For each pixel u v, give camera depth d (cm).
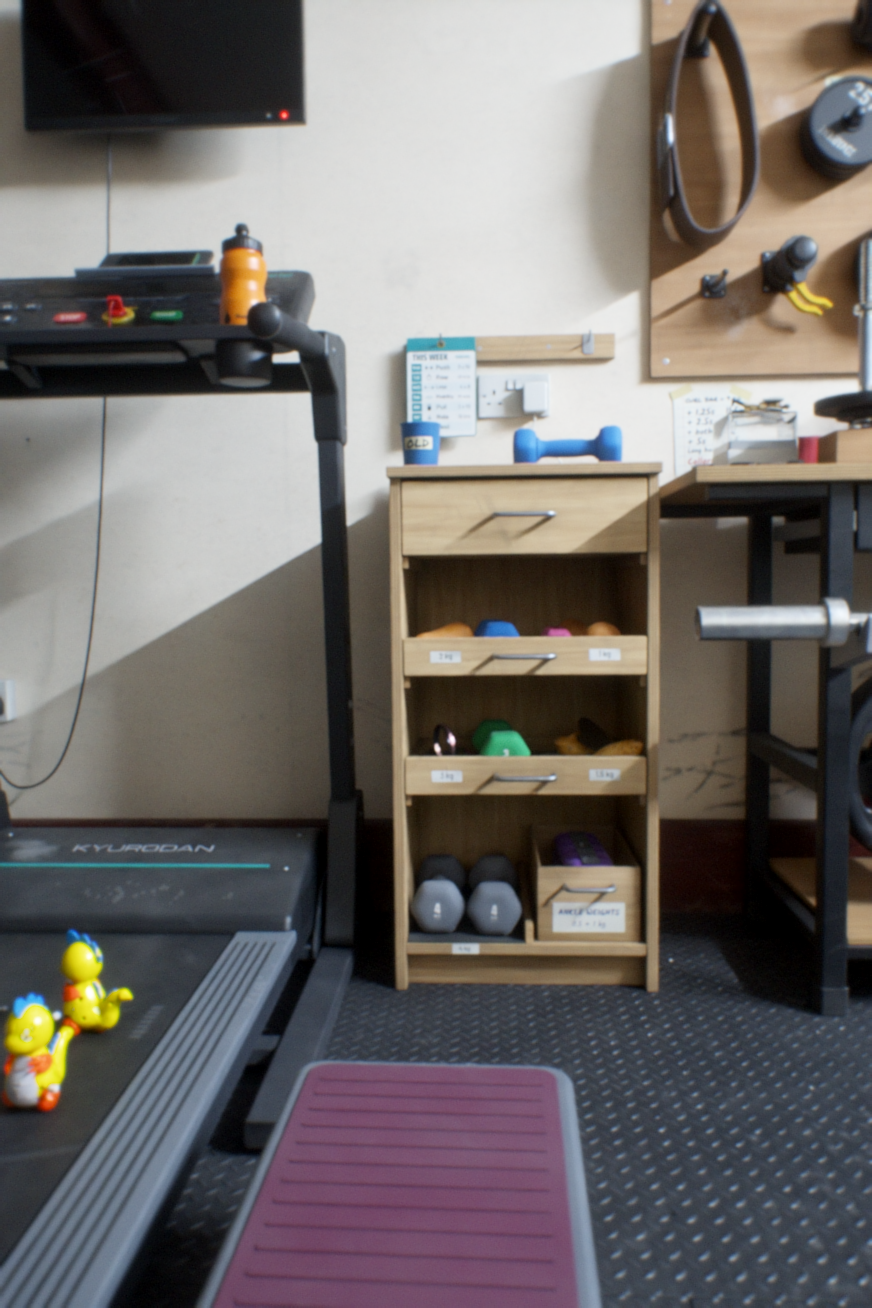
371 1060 144.5
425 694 205.2
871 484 151.9
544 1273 70.6
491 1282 69.5
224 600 211.3
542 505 163.0
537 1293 68.6
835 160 189.4
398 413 206.8
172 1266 101.2
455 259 204.1
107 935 157.0
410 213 204.0
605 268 202.7
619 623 197.4
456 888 173.9
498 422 205.8
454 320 205.0
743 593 205.5
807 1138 123.0
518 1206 78.0
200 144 205.3
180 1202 111.7
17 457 211.6
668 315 200.9
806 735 206.8
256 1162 119.3
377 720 211.2
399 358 206.0
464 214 203.5
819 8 195.6
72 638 213.5
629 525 162.5
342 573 174.9
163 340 152.7
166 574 211.5
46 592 213.1
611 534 162.7
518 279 203.8
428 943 169.0
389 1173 82.8
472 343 202.0
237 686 212.3
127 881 166.5
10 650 214.4
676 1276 98.9
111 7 191.7
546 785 166.0
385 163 203.6
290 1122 90.8
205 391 172.0
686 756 208.3
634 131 200.7
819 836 157.6
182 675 212.8
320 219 205.0
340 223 204.9
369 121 203.2
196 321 165.2
